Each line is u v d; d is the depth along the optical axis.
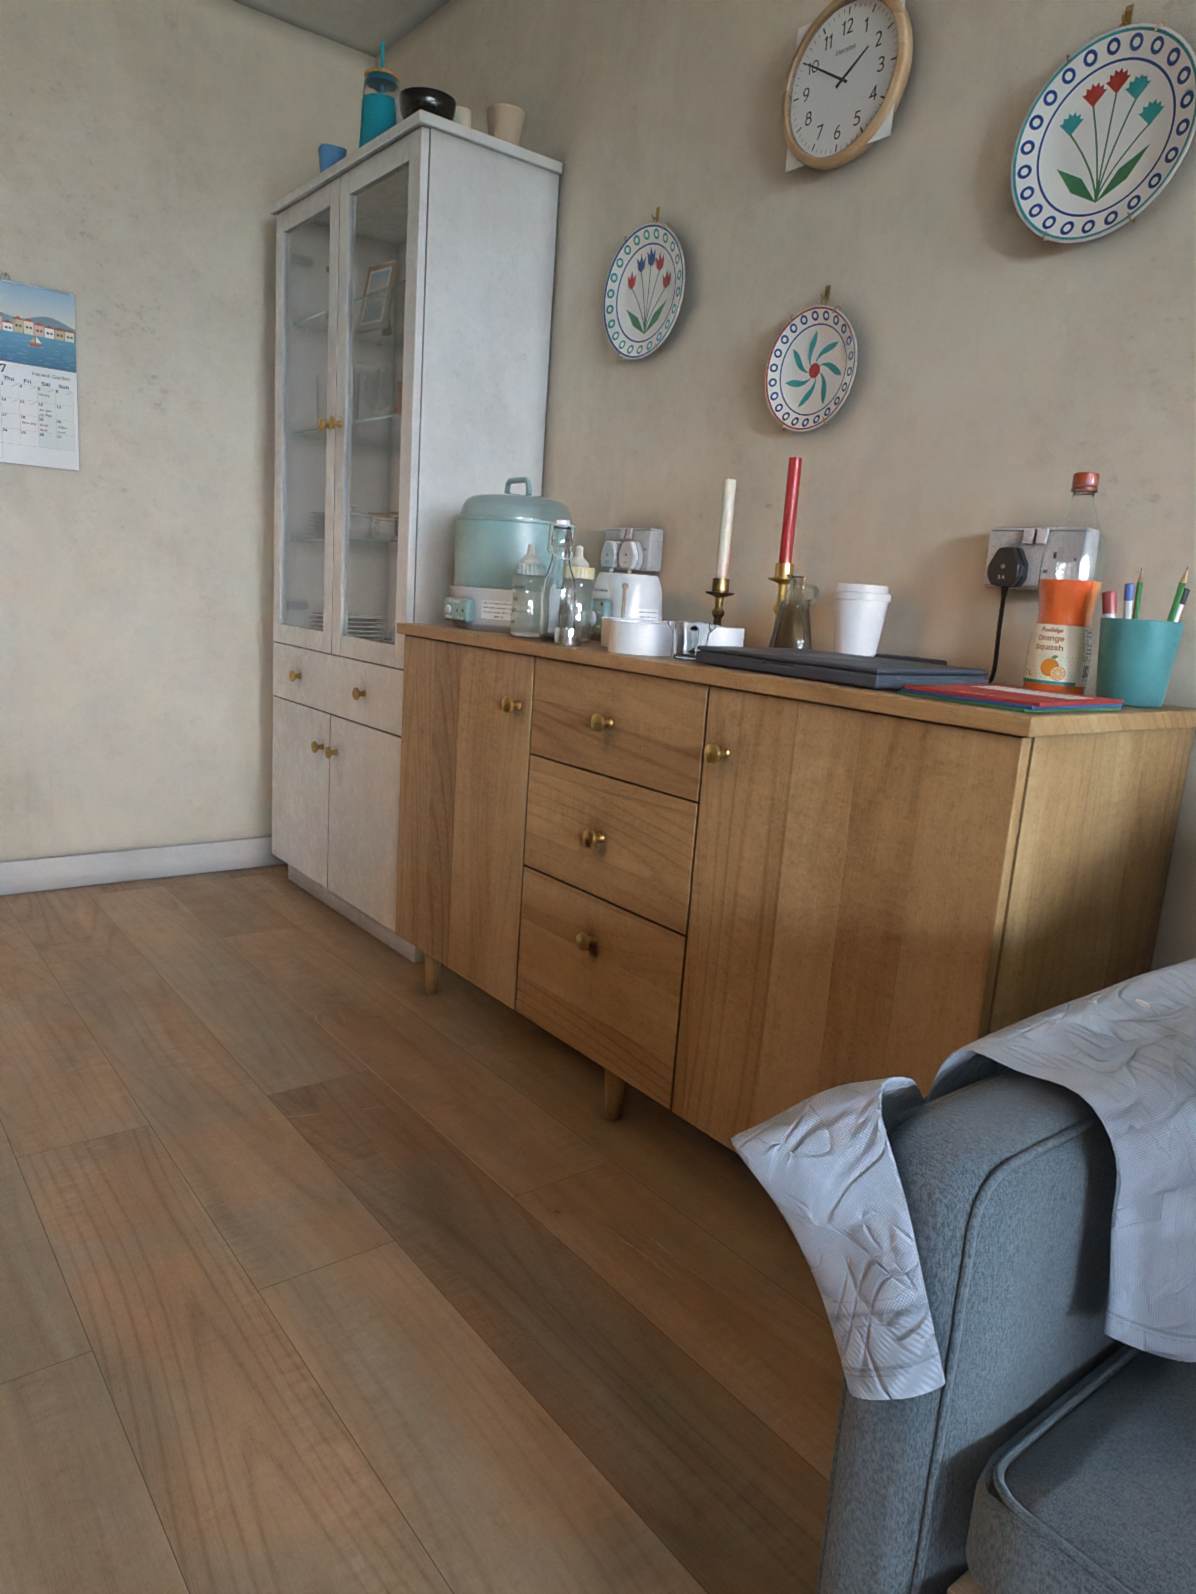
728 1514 1.041
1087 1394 0.665
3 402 2.522
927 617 1.638
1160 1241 0.642
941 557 1.611
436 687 2.045
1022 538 1.469
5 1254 1.349
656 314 2.060
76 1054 1.897
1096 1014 0.763
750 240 1.872
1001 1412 0.634
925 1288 0.604
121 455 2.707
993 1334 0.613
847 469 1.739
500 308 2.261
